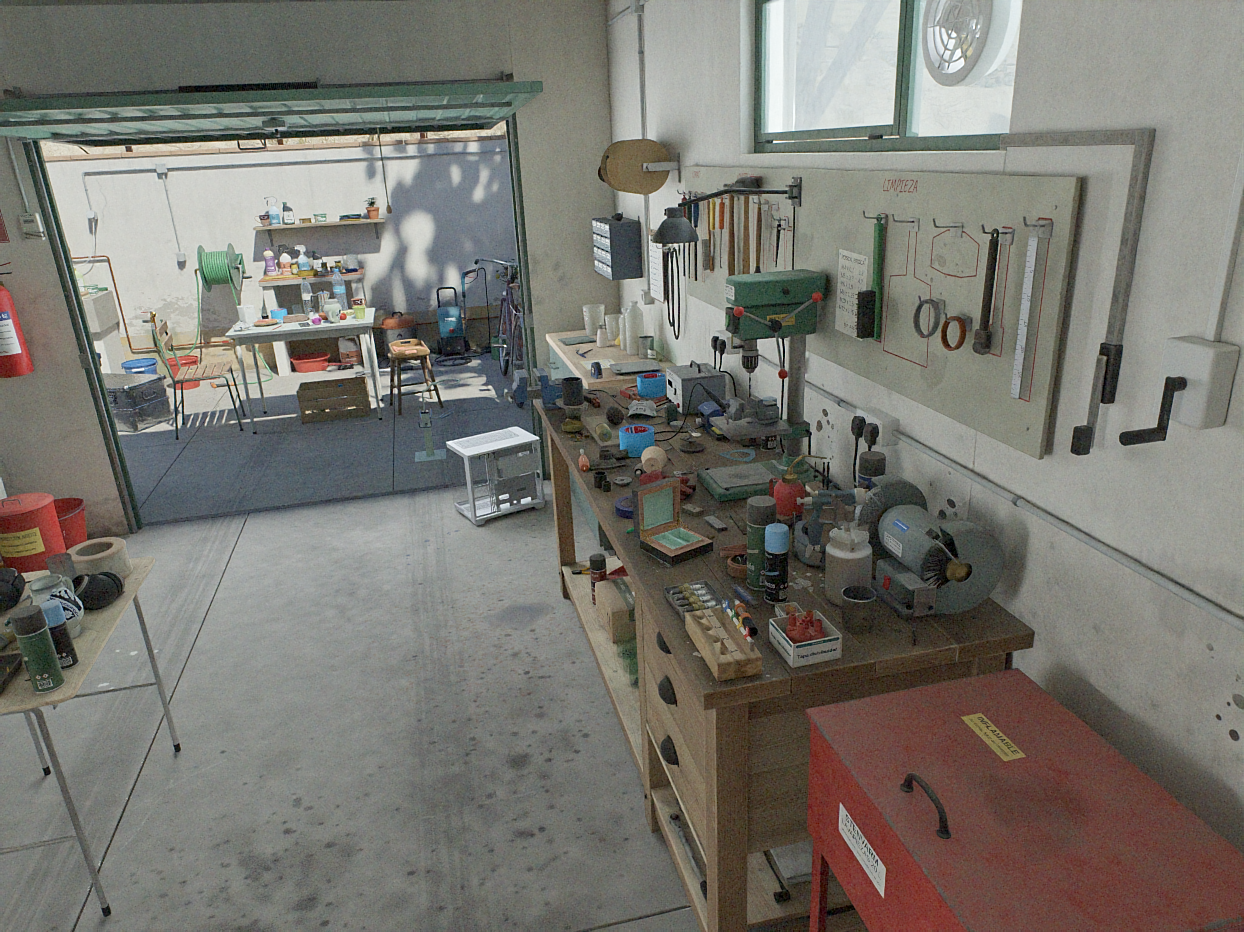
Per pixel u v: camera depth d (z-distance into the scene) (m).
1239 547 1.261
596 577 3.355
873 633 1.751
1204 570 1.325
